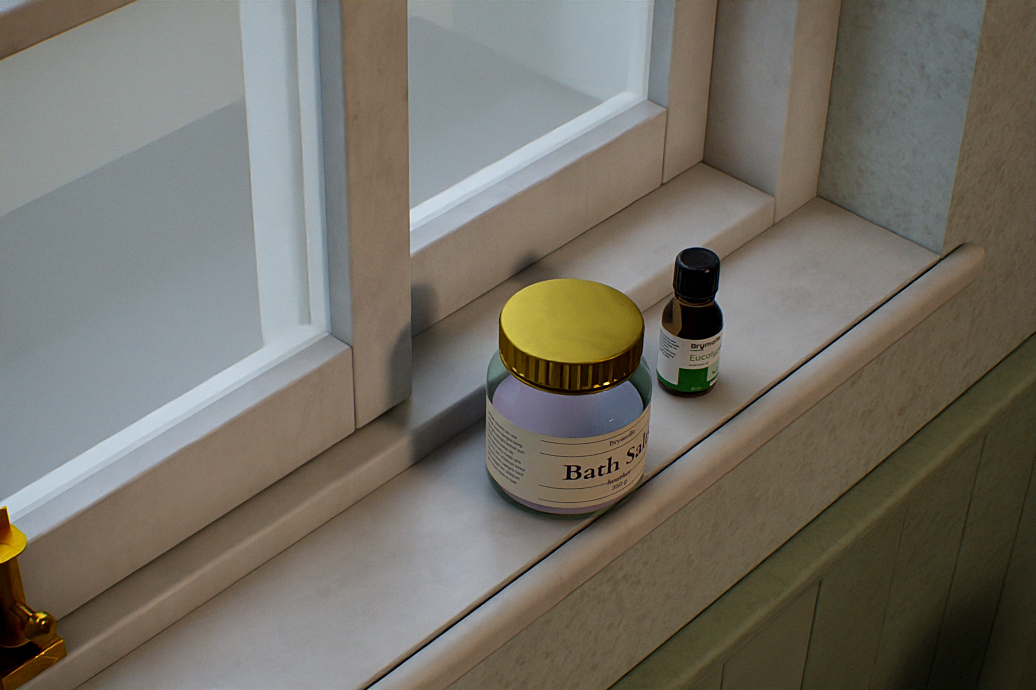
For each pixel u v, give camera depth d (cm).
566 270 109.8
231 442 90.9
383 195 91.1
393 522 96.2
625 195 114.1
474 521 96.4
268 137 85.8
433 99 99.2
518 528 96.0
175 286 85.6
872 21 111.0
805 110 114.1
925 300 112.5
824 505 119.1
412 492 97.9
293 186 88.5
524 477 95.0
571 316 93.5
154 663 88.3
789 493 114.2
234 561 91.8
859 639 130.7
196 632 89.9
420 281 102.7
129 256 82.6
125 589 89.2
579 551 95.0
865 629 130.7
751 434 102.8
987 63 108.5
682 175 117.8
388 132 89.3
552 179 107.7
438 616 91.2
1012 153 117.0
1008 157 116.8
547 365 91.0
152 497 88.3
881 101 113.2
